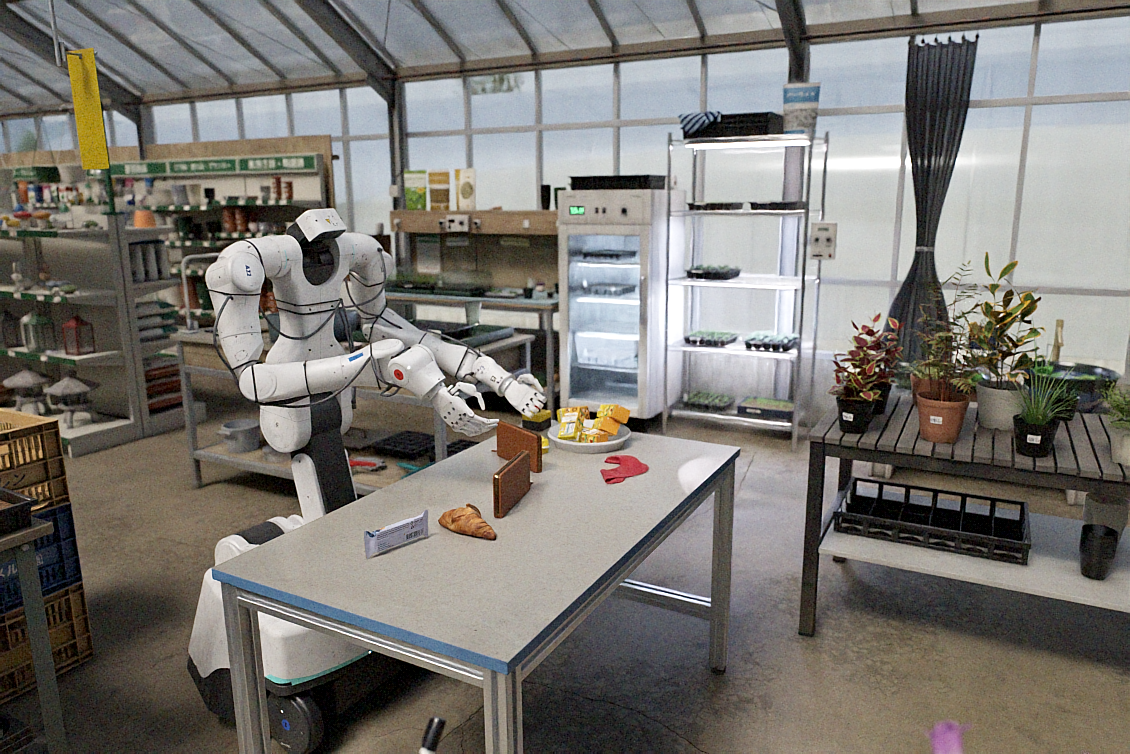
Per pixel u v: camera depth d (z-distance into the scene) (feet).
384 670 7.626
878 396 8.260
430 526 5.861
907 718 7.352
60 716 6.024
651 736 7.135
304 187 21.193
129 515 12.248
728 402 16.035
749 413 15.621
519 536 5.675
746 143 14.724
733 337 15.855
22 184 26.267
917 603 9.422
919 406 8.041
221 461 12.896
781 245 15.951
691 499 6.510
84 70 5.897
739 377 17.144
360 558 5.347
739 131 14.526
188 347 12.773
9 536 5.508
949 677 7.972
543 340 19.287
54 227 14.799
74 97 6.014
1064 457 7.497
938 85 13.627
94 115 5.946
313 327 6.828
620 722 7.328
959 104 13.510
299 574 5.125
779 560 10.566
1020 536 8.534
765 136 14.176
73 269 16.449
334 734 7.194
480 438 16.042
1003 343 8.153
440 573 5.124
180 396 17.112
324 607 4.753
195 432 13.203
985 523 8.962
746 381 17.087
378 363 6.276
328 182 21.114
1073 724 7.251
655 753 6.916
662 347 16.185
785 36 14.542
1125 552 8.306
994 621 9.012
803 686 7.846
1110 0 12.831
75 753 6.974
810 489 8.399
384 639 4.603
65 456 15.113
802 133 14.543
